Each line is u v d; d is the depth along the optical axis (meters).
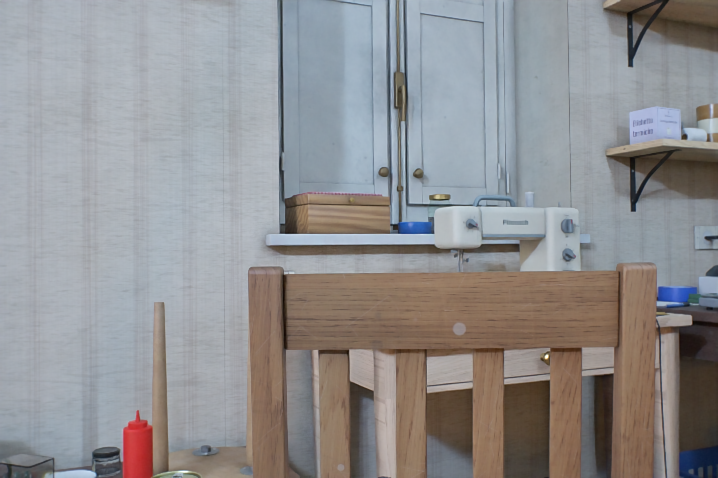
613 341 0.693
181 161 1.757
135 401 1.699
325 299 0.695
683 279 2.464
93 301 1.665
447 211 1.731
